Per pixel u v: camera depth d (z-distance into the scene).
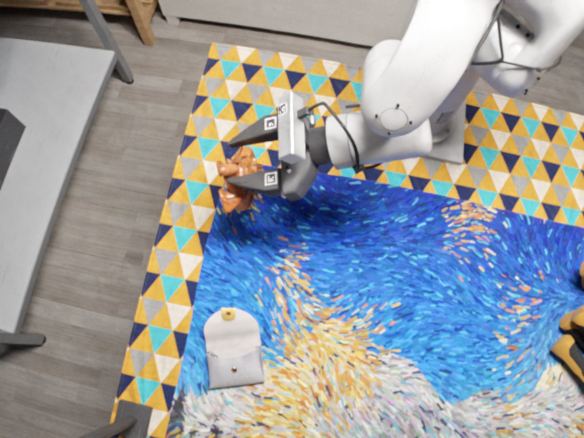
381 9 1.541
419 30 0.419
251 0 1.622
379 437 0.721
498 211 0.831
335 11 1.599
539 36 0.524
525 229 0.822
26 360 1.464
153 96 1.746
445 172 0.852
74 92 1.494
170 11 1.755
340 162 0.596
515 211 0.832
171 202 0.831
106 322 1.507
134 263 1.564
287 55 0.921
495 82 0.598
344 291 0.788
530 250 0.811
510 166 0.858
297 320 0.774
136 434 0.708
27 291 1.321
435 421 0.728
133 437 0.707
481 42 0.450
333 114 0.540
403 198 0.836
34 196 1.389
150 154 1.678
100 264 1.562
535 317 0.776
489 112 0.890
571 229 0.822
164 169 1.661
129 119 1.718
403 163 0.856
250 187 0.639
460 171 0.853
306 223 0.821
